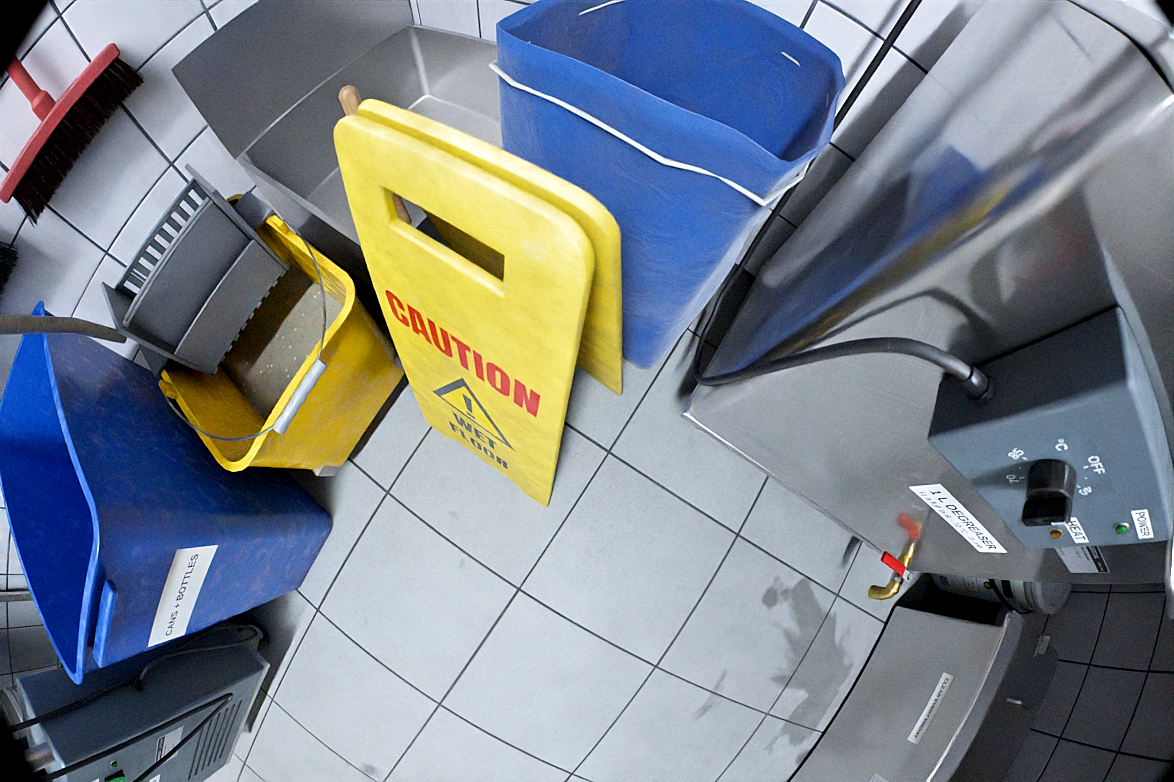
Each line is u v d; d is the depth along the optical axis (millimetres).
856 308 255
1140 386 76
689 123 260
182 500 289
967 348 201
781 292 458
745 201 319
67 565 167
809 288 352
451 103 838
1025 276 133
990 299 162
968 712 364
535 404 333
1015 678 381
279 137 555
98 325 219
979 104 141
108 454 206
